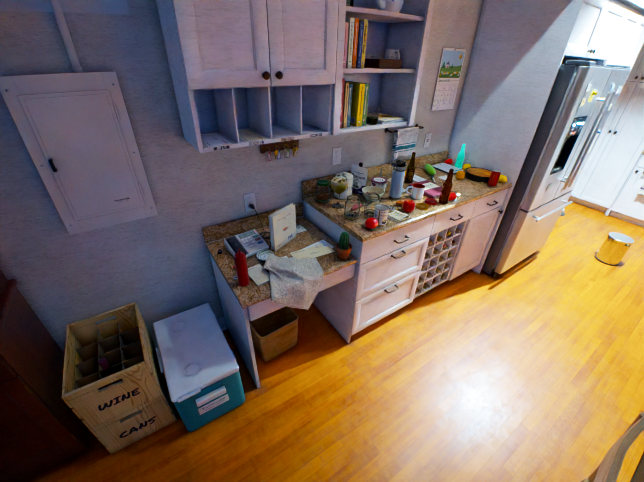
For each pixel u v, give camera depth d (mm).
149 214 1421
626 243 2786
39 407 1203
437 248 2236
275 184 1849
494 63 2147
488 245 2615
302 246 1750
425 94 2200
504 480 1401
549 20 1803
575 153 2291
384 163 2304
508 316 2329
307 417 1649
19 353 1164
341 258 1640
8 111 1051
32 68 1034
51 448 1331
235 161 1637
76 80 1051
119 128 1191
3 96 963
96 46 1105
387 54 1701
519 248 2602
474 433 1588
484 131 2358
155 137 1366
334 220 1743
